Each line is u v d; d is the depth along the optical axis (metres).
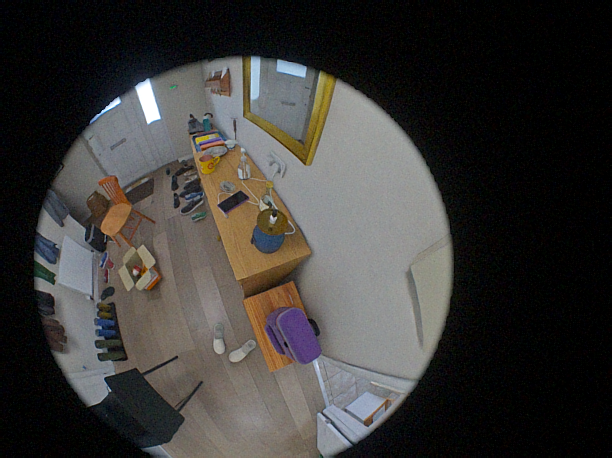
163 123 1.315
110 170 1.495
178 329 1.297
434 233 0.108
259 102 0.429
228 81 0.459
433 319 0.092
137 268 1.266
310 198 0.544
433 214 0.097
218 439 0.854
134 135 1.222
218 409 1.028
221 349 1.200
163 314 1.339
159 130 1.412
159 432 0.291
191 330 1.297
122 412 0.440
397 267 0.250
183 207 1.725
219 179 0.807
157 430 0.296
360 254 0.390
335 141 0.278
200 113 1.342
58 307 0.596
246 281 0.738
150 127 1.264
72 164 0.733
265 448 0.781
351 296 0.485
